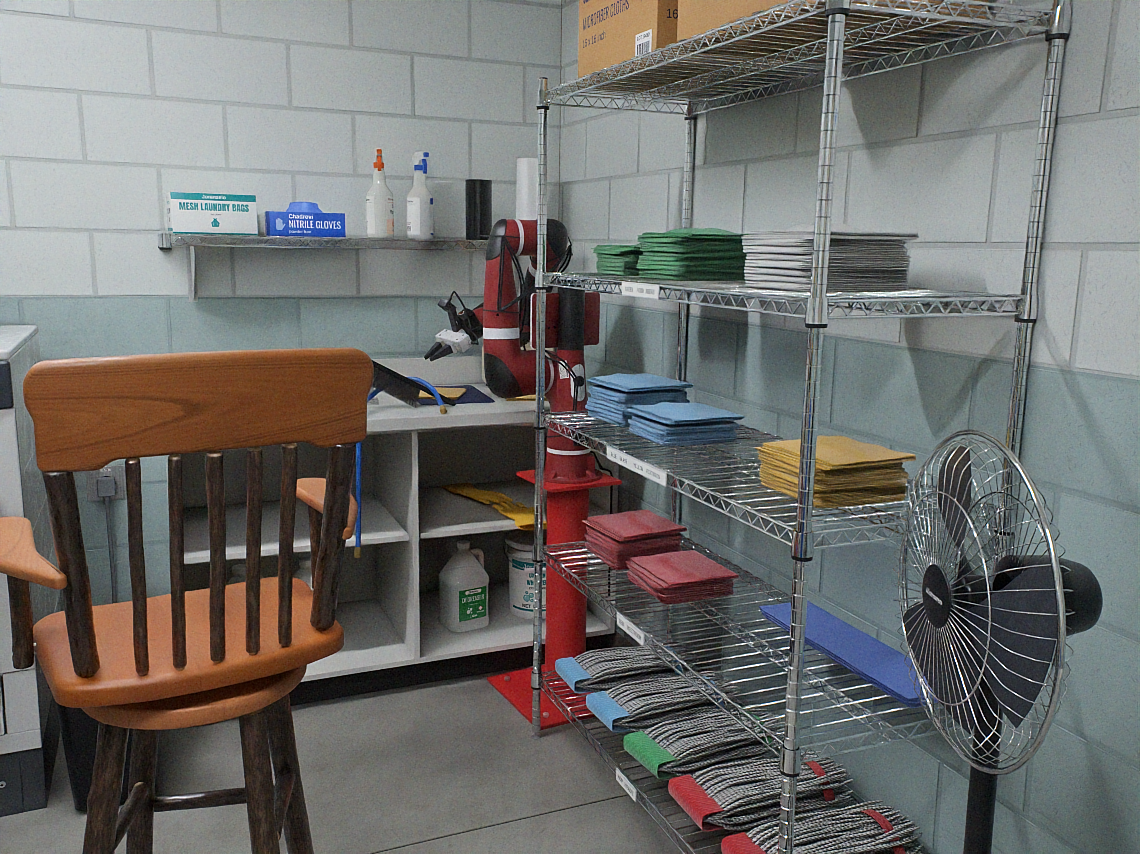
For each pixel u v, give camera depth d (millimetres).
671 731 2342
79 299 3090
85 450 1354
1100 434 1614
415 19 3335
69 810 2489
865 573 2166
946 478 1320
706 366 2737
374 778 2639
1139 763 1592
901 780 2101
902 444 2039
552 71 3550
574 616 3041
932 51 1904
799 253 1726
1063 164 1651
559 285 2508
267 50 3175
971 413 1864
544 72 3539
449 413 2989
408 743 2821
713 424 2323
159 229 3142
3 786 2448
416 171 3285
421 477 3609
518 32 3478
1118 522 1594
